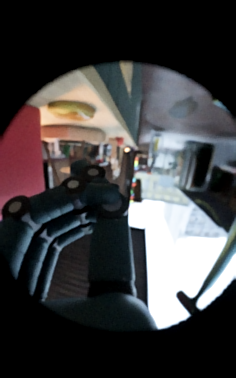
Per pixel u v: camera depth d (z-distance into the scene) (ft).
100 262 0.180
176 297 1.509
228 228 7.066
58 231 0.268
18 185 0.561
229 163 11.727
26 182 0.612
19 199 0.198
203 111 6.171
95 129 1.353
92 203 0.244
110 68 0.755
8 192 0.506
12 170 0.513
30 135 0.584
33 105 0.552
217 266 1.187
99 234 0.210
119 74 1.017
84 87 0.406
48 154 1.420
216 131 9.598
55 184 11.685
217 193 14.025
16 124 0.475
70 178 0.248
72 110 0.578
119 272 0.172
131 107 2.262
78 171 0.322
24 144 0.558
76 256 5.505
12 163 0.507
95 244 0.203
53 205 0.212
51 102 0.546
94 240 0.210
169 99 5.611
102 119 0.892
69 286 4.112
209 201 12.826
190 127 10.204
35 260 0.217
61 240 0.315
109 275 0.167
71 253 5.579
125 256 0.193
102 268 0.174
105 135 1.600
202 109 5.937
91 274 0.177
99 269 0.174
